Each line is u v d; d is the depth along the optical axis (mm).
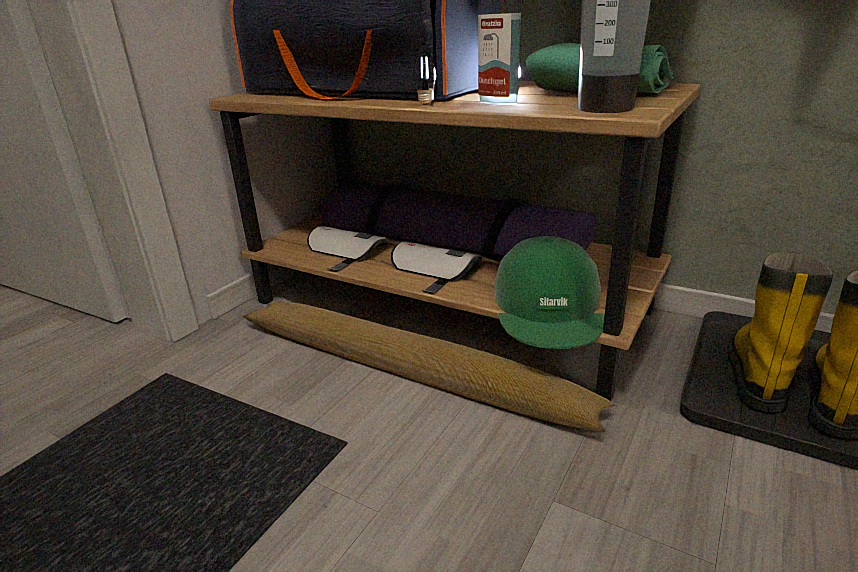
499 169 1228
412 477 772
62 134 1037
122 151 957
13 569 663
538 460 790
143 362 1066
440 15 835
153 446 846
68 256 1181
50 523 722
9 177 1163
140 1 949
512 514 708
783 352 800
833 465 757
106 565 662
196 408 924
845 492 715
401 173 1370
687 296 1114
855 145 888
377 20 879
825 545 648
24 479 795
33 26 954
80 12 858
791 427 819
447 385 922
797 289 755
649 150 1051
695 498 717
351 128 1392
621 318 820
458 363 903
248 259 1273
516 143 1183
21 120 1049
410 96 918
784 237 994
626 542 663
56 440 875
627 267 782
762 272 799
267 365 1038
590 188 1140
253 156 1226
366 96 966
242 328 1167
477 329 1120
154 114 1010
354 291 1300
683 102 809
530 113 761
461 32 889
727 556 641
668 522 686
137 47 960
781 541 655
